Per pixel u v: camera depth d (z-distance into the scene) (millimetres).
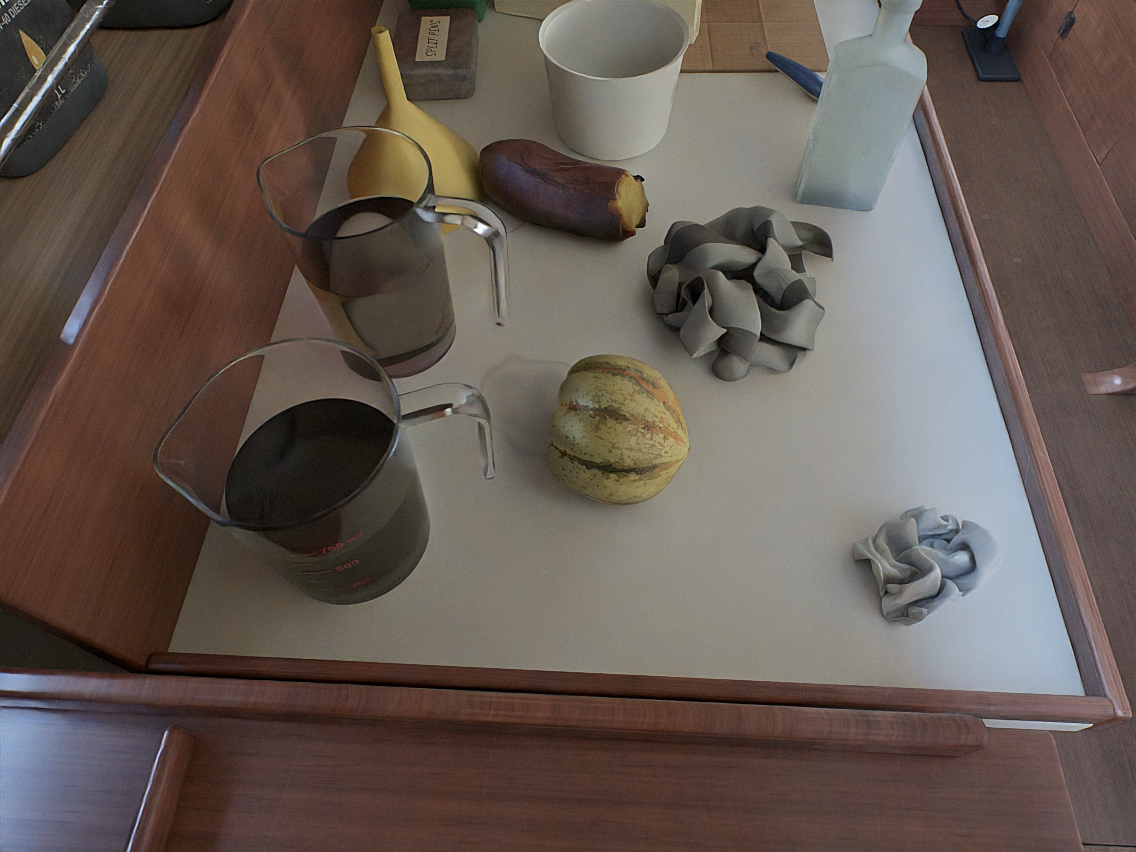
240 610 474
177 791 330
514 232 646
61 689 335
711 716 322
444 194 623
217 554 495
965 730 316
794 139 702
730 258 566
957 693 416
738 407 546
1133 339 1639
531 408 550
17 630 471
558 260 627
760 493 509
